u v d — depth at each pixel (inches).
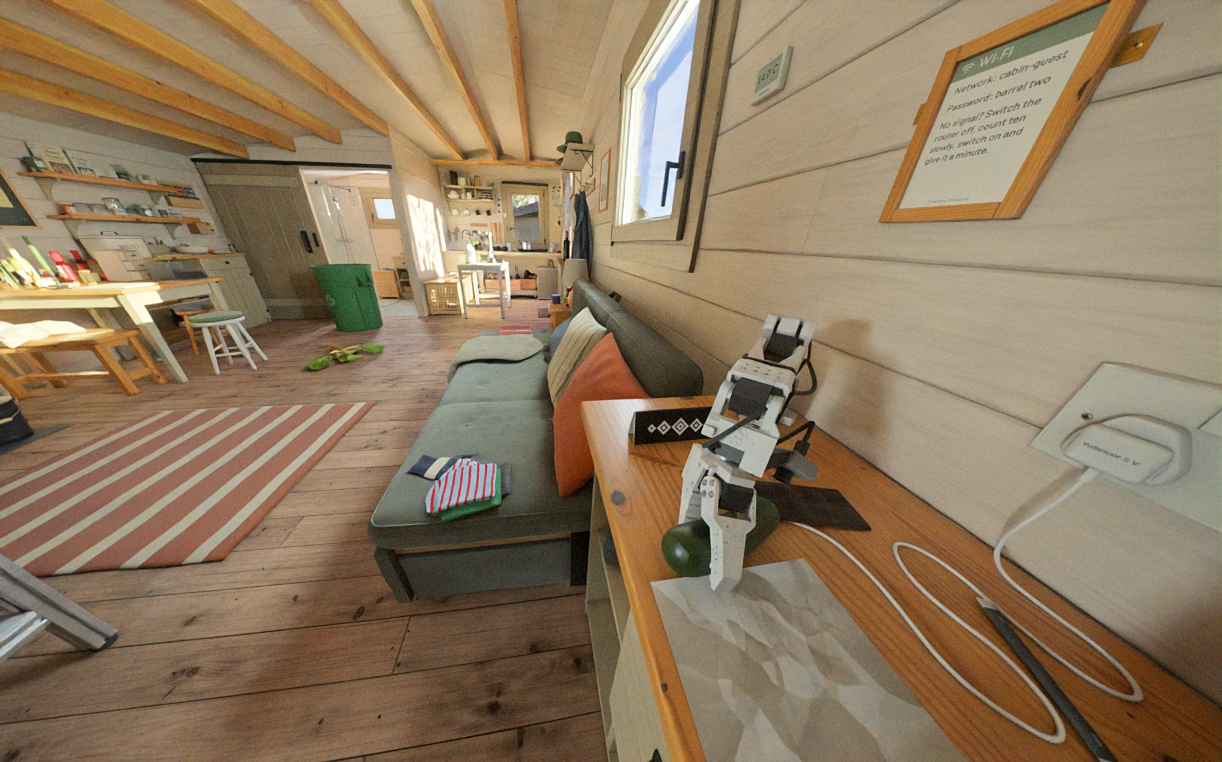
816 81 18.49
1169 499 7.38
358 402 80.18
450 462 35.18
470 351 66.33
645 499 13.76
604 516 27.25
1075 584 9.60
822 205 18.71
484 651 32.19
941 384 13.26
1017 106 10.16
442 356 114.03
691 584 10.22
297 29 69.87
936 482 13.57
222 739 24.71
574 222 118.96
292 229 138.85
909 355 14.49
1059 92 9.21
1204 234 7.23
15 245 77.69
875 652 8.41
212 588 35.95
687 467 11.56
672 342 42.48
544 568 35.59
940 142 12.45
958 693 7.56
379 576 38.92
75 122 85.70
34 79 66.45
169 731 24.80
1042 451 9.64
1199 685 7.42
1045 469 10.26
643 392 27.51
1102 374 8.40
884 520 12.94
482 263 164.12
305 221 138.28
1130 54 7.97
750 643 8.63
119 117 82.49
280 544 42.02
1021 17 10.00
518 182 205.72
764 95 22.03
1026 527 10.75
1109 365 8.26
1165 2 7.38
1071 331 9.56
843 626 9.05
